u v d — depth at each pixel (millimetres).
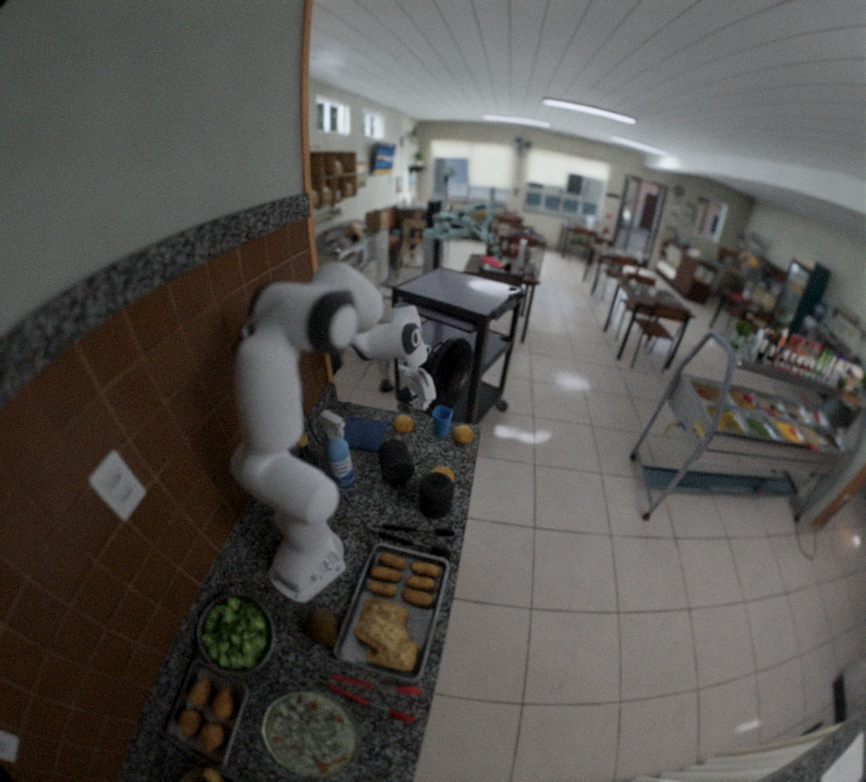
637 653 1222
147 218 382
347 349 3393
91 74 148
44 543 225
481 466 2279
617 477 2212
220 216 555
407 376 1025
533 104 3494
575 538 1832
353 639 633
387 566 784
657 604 1433
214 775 250
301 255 897
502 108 4098
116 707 240
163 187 391
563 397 2937
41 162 152
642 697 1017
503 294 2030
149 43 204
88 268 298
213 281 583
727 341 1407
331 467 930
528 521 1936
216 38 319
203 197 492
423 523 910
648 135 3584
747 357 1291
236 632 548
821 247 3285
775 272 4665
